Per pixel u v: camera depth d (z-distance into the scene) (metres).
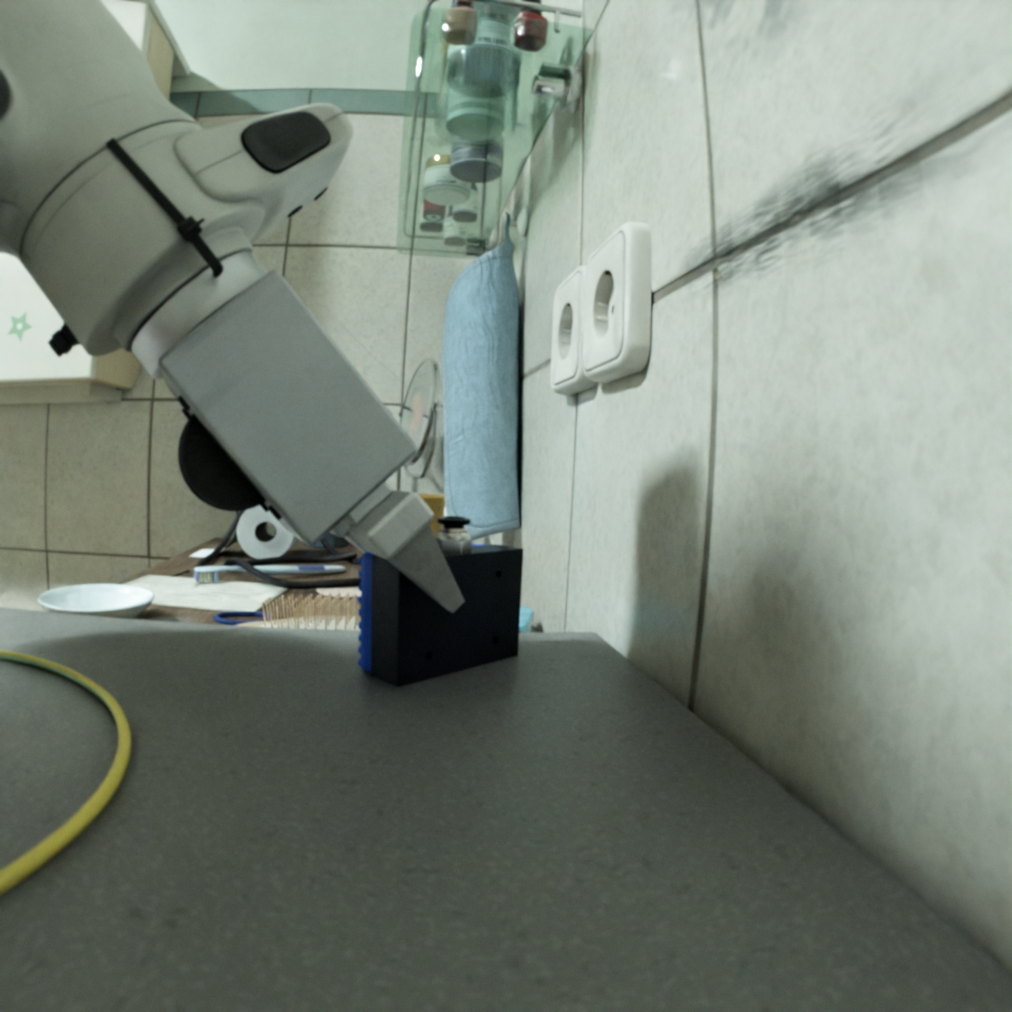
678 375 0.283
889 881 0.115
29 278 0.707
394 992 0.089
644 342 0.313
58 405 0.900
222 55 0.890
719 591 0.240
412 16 0.941
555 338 0.452
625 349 0.316
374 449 0.227
